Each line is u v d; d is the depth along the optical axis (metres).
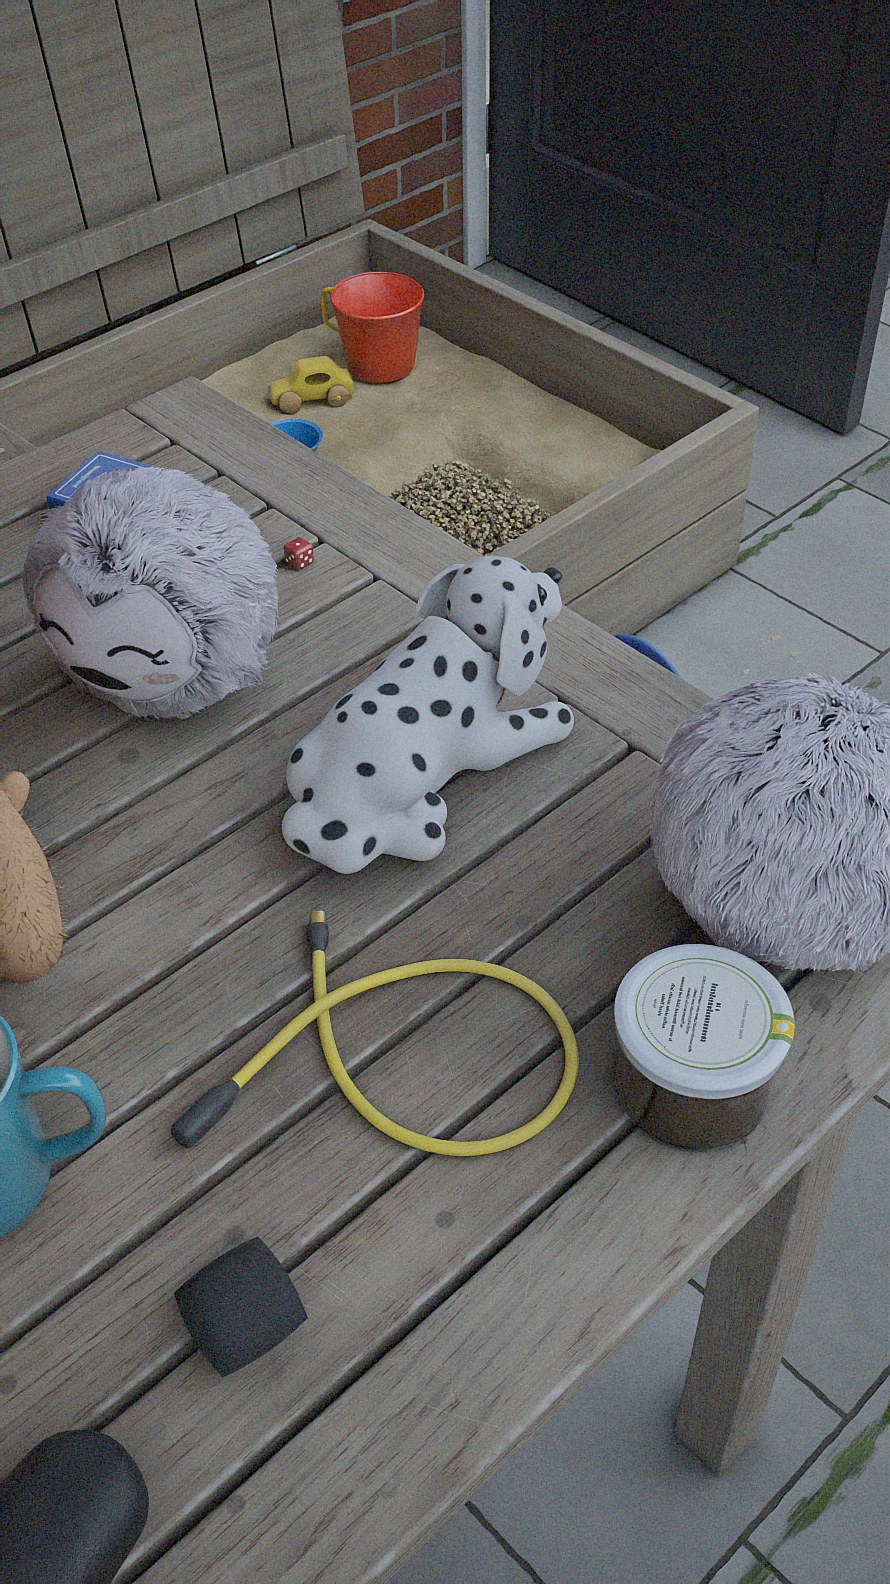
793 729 0.758
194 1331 0.684
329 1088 0.799
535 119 2.711
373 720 0.873
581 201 2.714
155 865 0.902
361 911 0.875
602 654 1.026
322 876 0.894
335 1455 0.662
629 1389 1.427
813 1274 1.503
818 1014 0.818
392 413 2.323
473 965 0.838
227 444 1.210
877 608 2.214
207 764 0.960
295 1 2.259
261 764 0.960
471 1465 0.658
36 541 0.926
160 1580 0.628
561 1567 1.320
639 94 2.501
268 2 2.230
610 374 2.243
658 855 0.817
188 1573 0.629
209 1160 0.764
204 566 0.906
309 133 2.373
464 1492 0.655
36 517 1.148
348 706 0.883
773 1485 1.364
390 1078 0.796
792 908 0.755
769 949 0.786
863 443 2.510
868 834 0.739
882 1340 1.455
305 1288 0.716
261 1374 0.688
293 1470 0.658
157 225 2.233
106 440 1.218
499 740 0.925
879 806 0.745
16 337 2.183
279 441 1.212
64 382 2.235
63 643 0.924
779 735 0.772
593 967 0.844
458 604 0.901
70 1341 0.700
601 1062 0.800
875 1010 0.819
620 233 2.679
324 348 2.462
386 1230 0.736
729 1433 1.303
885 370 2.666
